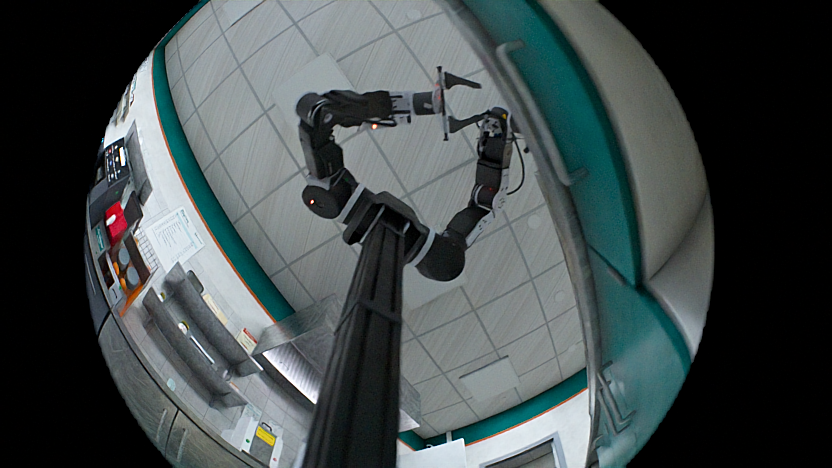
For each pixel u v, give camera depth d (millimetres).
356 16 1857
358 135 2279
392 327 367
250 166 2367
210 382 1402
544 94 278
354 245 2632
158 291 1418
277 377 2093
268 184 2431
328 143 555
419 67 2054
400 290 443
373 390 253
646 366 245
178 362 1318
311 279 2768
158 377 657
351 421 218
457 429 3665
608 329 412
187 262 1819
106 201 758
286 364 2187
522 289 2771
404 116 684
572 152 298
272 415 1845
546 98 280
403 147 2312
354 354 280
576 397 2943
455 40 1941
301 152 2330
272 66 2020
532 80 282
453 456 2306
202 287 1653
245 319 2193
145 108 1519
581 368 3258
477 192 805
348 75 2086
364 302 360
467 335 2980
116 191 849
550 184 386
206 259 2055
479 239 2585
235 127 2224
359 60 2034
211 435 735
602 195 273
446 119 628
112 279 770
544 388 3369
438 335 2981
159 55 1522
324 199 655
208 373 1366
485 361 3127
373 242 526
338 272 2733
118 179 811
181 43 1685
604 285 377
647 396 228
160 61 1612
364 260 498
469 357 3099
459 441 2450
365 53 2009
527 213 2484
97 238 674
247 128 2232
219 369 1474
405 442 3309
